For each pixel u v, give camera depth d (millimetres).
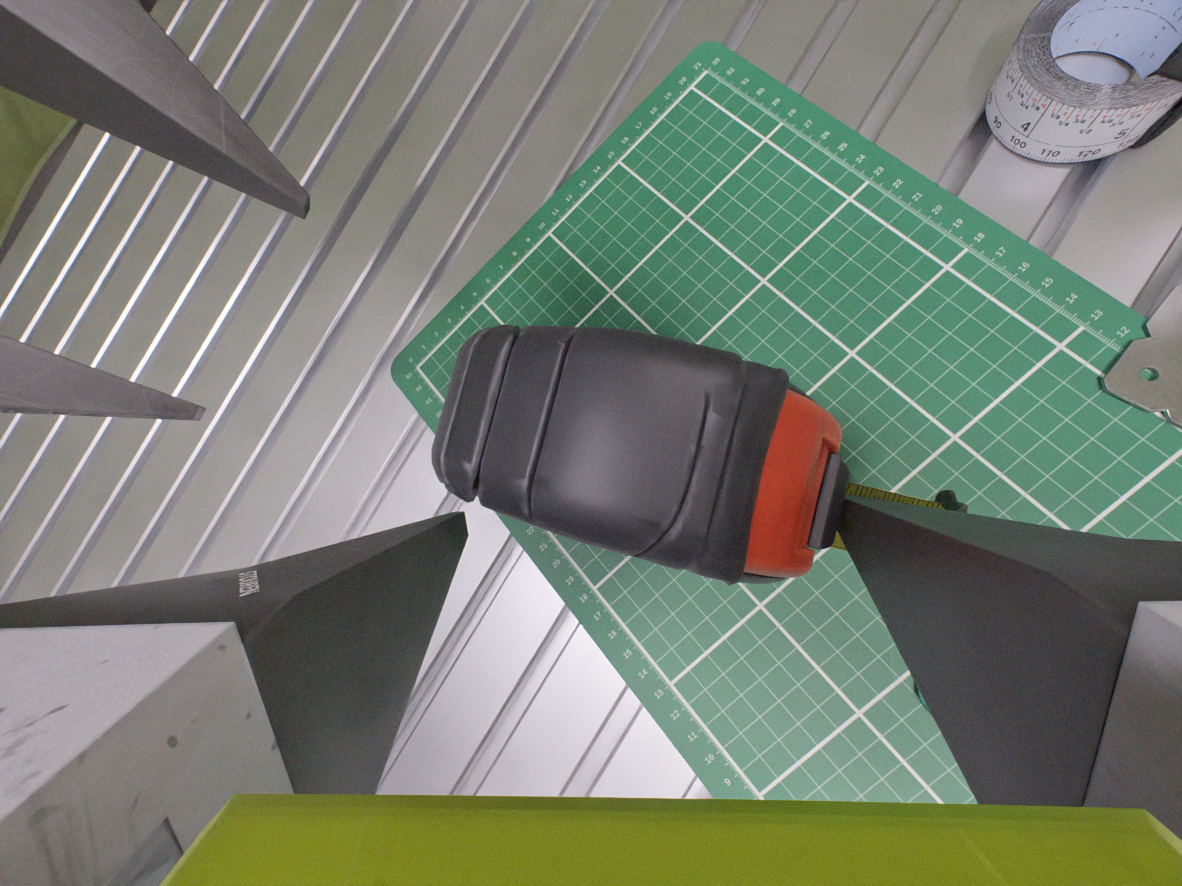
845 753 190
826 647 197
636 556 67
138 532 314
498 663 236
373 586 72
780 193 232
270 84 354
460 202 286
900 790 184
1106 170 200
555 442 66
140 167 372
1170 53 186
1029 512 186
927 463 198
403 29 328
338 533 273
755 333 224
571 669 226
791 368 218
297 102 337
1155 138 197
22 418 369
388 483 281
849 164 225
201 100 81
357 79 324
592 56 277
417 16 318
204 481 306
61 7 70
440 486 260
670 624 215
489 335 80
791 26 247
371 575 72
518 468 69
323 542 275
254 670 50
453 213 286
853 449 206
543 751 224
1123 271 193
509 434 71
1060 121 188
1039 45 189
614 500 63
